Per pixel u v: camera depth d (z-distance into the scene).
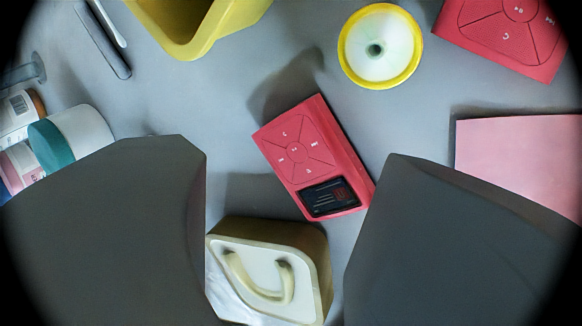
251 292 0.209
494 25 0.082
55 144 0.206
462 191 0.050
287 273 0.172
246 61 0.148
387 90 0.123
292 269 0.176
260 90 0.153
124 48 0.188
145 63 0.185
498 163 0.112
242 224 0.200
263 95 0.154
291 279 0.177
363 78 0.108
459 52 0.102
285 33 0.131
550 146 0.099
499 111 0.105
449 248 0.053
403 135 0.129
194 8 0.116
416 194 0.062
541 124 0.098
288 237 0.173
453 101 0.112
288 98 0.148
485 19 0.082
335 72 0.129
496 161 0.112
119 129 0.241
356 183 0.138
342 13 0.115
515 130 0.103
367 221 0.093
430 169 0.063
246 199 0.205
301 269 0.172
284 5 0.125
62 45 0.225
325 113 0.132
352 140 0.142
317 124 0.132
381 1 0.106
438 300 0.054
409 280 0.063
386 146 0.136
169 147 0.053
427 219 0.058
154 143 0.056
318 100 0.131
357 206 0.144
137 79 0.197
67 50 0.225
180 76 0.175
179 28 0.105
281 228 0.183
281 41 0.134
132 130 0.231
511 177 0.112
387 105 0.126
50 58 0.247
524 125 0.101
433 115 0.119
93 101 0.241
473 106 0.109
